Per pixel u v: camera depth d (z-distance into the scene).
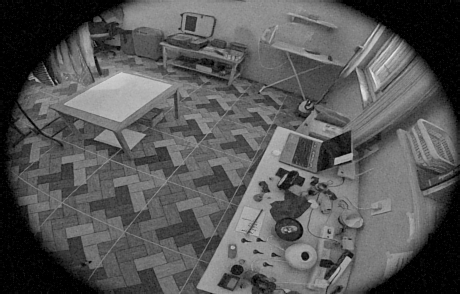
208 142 2.026
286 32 2.264
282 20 2.141
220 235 1.426
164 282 1.140
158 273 1.172
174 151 1.871
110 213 1.378
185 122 2.165
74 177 1.503
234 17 2.278
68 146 1.684
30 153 1.548
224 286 0.626
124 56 2.982
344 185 1.055
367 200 0.948
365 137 1.049
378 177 0.963
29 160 1.502
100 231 1.277
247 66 2.895
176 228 1.403
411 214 0.646
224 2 2.120
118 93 1.516
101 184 1.514
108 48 2.939
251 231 0.796
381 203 0.831
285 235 0.724
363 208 0.942
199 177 1.729
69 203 1.356
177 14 2.429
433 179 0.471
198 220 1.474
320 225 0.869
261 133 2.267
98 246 1.206
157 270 1.184
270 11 2.080
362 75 1.821
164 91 1.641
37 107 1.925
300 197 0.945
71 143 1.712
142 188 1.563
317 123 1.353
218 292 0.620
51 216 1.257
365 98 1.446
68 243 1.165
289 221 0.771
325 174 1.085
